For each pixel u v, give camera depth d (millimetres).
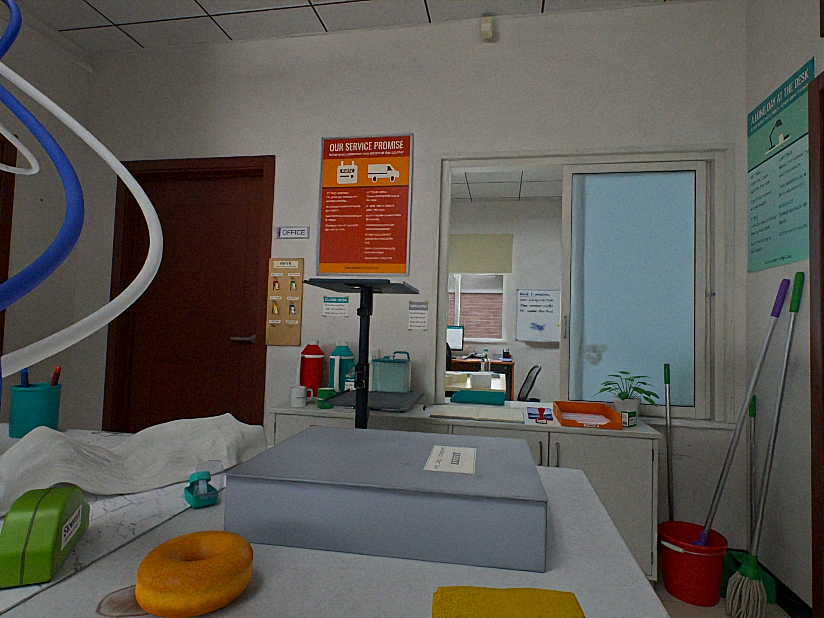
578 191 2433
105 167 2908
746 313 2218
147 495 632
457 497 478
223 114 2779
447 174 2543
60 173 213
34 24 2614
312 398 2412
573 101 2418
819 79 1711
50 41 2683
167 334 2881
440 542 479
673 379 2306
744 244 2240
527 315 5844
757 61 2171
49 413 950
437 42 2565
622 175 2398
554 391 5753
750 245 2184
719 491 1939
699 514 2215
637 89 2364
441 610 367
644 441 1942
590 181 2425
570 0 2359
